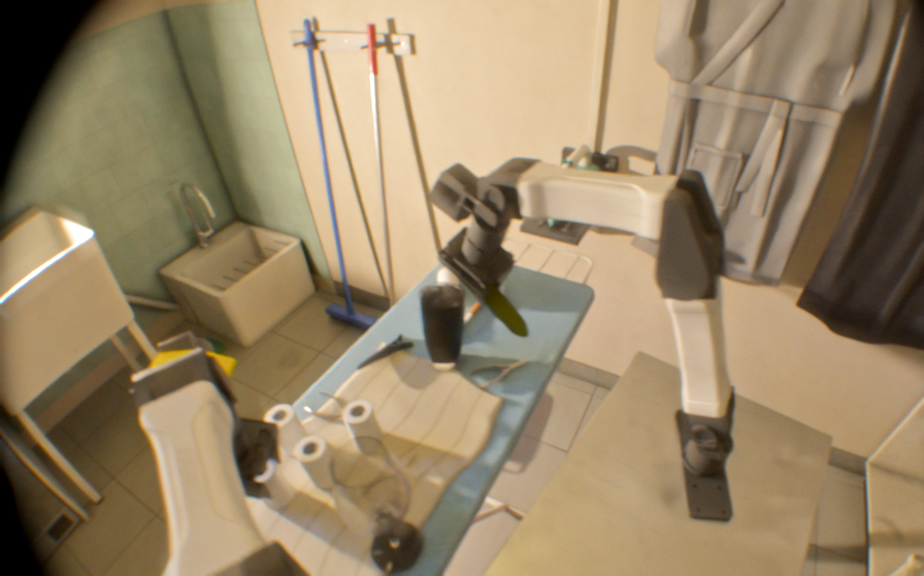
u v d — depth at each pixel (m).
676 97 1.065
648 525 0.670
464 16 1.241
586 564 0.629
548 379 0.836
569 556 0.638
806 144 1.004
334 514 0.637
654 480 0.724
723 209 1.181
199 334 2.180
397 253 1.995
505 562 0.632
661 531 0.663
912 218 0.982
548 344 0.891
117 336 1.940
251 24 1.543
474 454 0.711
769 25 0.885
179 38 1.732
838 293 1.168
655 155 1.265
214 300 1.926
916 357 1.263
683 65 1.009
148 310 2.053
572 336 0.920
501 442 0.729
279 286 2.161
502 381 0.822
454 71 1.361
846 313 1.203
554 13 1.140
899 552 1.288
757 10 0.875
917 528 1.340
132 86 1.668
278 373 2.000
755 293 1.388
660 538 0.655
